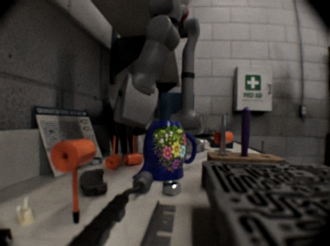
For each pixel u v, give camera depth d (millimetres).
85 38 525
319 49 1608
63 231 171
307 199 115
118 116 438
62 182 315
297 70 1664
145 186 276
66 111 448
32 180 311
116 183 326
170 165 347
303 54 1647
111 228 185
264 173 191
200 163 503
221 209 108
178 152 348
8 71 283
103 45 647
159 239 167
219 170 199
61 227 178
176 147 345
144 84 398
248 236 79
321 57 1608
